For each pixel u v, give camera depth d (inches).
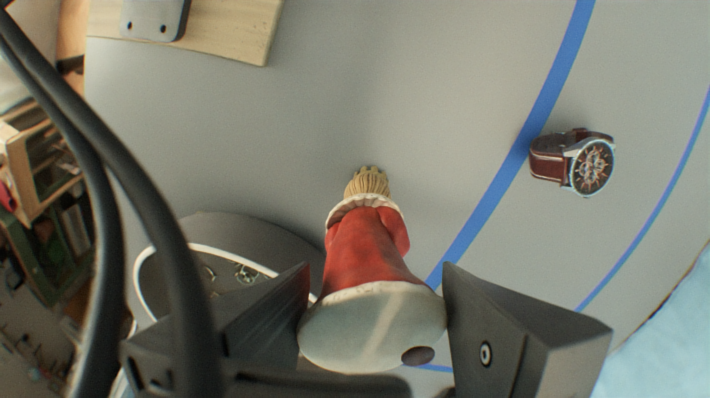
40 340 46.49
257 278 11.15
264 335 2.89
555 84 6.48
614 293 10.32
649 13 4.25
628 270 9.48
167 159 9.20
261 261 7.42
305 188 9.15
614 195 7.80
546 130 7.21
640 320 11.62
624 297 10.45
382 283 3.60
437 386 15.58
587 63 5.92
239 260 7.28
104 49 7.12
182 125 8.46
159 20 6.03
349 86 7.41
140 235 11.53
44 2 26.65
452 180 8.43
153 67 7.48
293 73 7.37
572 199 8.17
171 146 8.91
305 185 9.10
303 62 7.19
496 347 2.39
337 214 6.82
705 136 5.37
